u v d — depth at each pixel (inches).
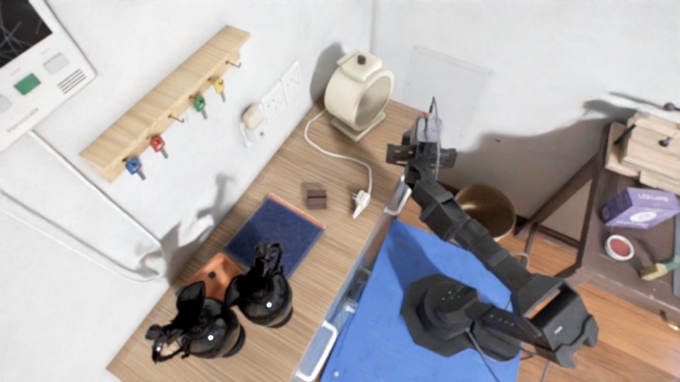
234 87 28.94
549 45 41.26
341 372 56.34
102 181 21.32
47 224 19.24
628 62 38.49
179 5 21.00
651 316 61.13
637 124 38.13
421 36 48.59
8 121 14.74
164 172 25.79
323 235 35.02
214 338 23.54
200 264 33.47
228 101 29.00
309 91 41.72
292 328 30.52
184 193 28.86
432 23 46.32
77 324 24.21
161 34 20.74
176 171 26.90
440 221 25.43
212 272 30.08
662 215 34.38
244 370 28.82
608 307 61.98
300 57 36.49
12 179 16.68
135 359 29.20
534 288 21.39
